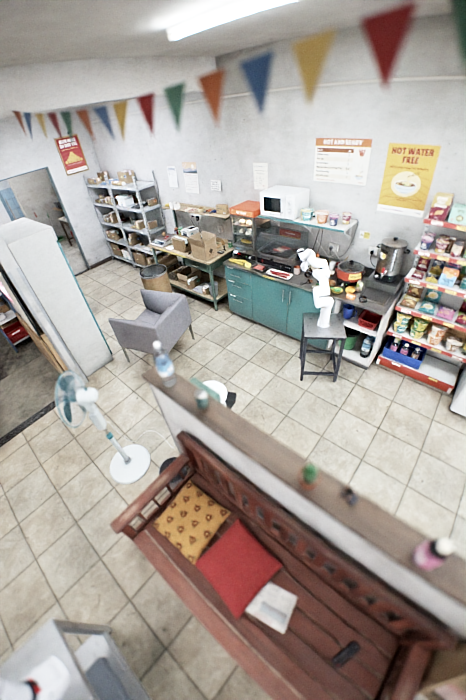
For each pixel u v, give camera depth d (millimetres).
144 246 5456
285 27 1907
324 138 2625
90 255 6042
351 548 1231
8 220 4668
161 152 4151
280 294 3389
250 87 842
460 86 1791
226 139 3331
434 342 2700
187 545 1746
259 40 2272
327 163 2742
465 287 2306
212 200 4038
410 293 2828
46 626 1222
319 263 2748
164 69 2505
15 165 4425
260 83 816
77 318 3220
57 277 2880
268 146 3046
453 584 886
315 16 1671
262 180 3336
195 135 3585
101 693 1327
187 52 2421
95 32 1445
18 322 4271
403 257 2619
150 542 1825
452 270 2309
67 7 1046
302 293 3158
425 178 2274
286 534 1553
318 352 3343
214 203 4045
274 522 1809
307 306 3213
